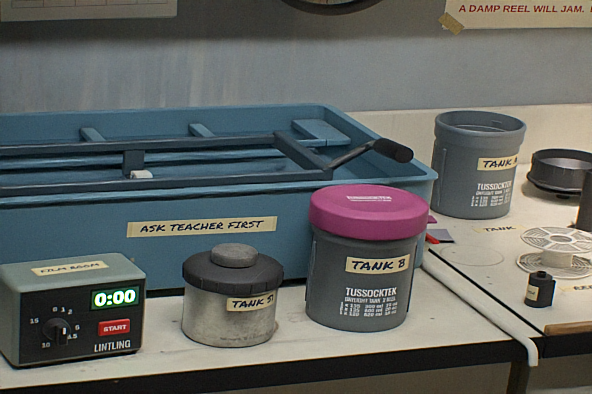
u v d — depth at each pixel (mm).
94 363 1524
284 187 1675
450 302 1738
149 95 2036
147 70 2020
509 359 1660
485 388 1694
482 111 2057
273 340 1606
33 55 1957
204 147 1869
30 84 1972
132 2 1971
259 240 1697
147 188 1682
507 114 2223
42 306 1474
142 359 1540
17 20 1928
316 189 1695
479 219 2012
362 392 1637
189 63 2036
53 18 1943
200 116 1955
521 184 2174
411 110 2179
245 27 2042
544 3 2186
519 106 2240
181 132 1955
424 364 1622
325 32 2086
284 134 1867
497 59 2200
